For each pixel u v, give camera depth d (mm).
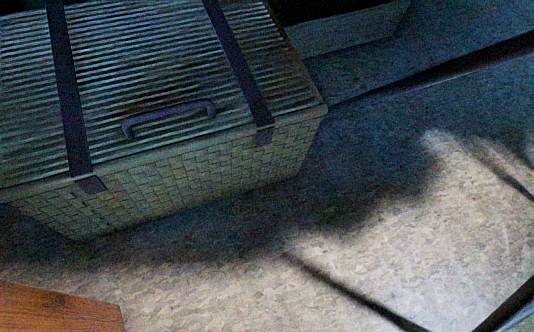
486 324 425
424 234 600
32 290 275
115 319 458
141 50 447
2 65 414
